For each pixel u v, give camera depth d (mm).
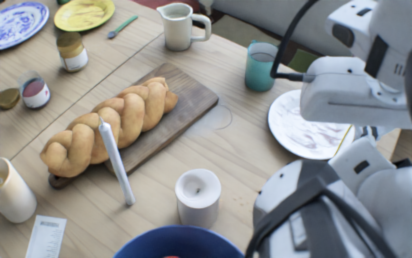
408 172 302
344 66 365
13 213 604
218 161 727
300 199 245
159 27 1017
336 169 413
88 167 710
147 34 996
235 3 1528
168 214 655
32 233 623
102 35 1000
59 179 680
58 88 867
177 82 845
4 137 770
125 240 622
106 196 678
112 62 923
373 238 173
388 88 348
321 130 769
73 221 643
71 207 662
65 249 607
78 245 613
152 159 732
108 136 494
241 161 727
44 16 1042
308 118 407
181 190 592
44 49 971
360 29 312
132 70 901
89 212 656
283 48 361
